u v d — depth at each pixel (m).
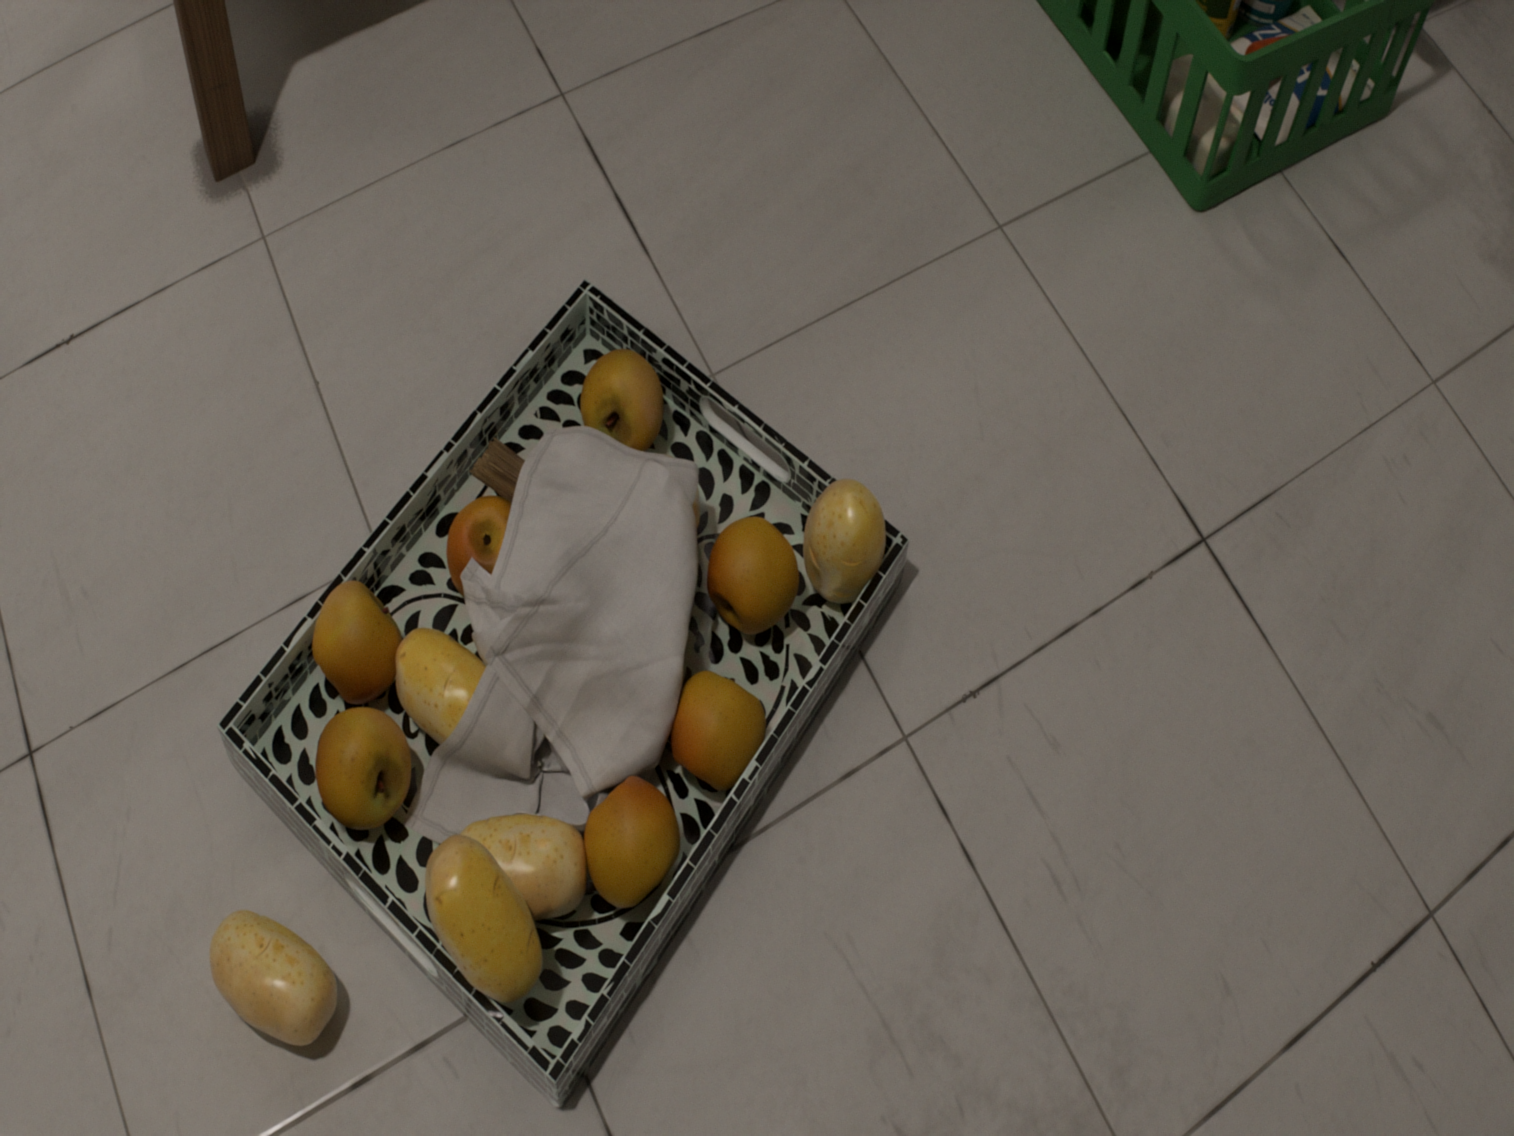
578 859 1.112
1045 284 1.466
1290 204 1.544
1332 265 1.510
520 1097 1.088
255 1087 1.074
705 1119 1.090
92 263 1.409
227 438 1.326
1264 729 1.262
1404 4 1.475
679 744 1.159
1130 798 1.226
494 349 1.387
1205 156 1.520
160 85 1.522
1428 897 1.201
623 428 1.292
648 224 1.466
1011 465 1.366
